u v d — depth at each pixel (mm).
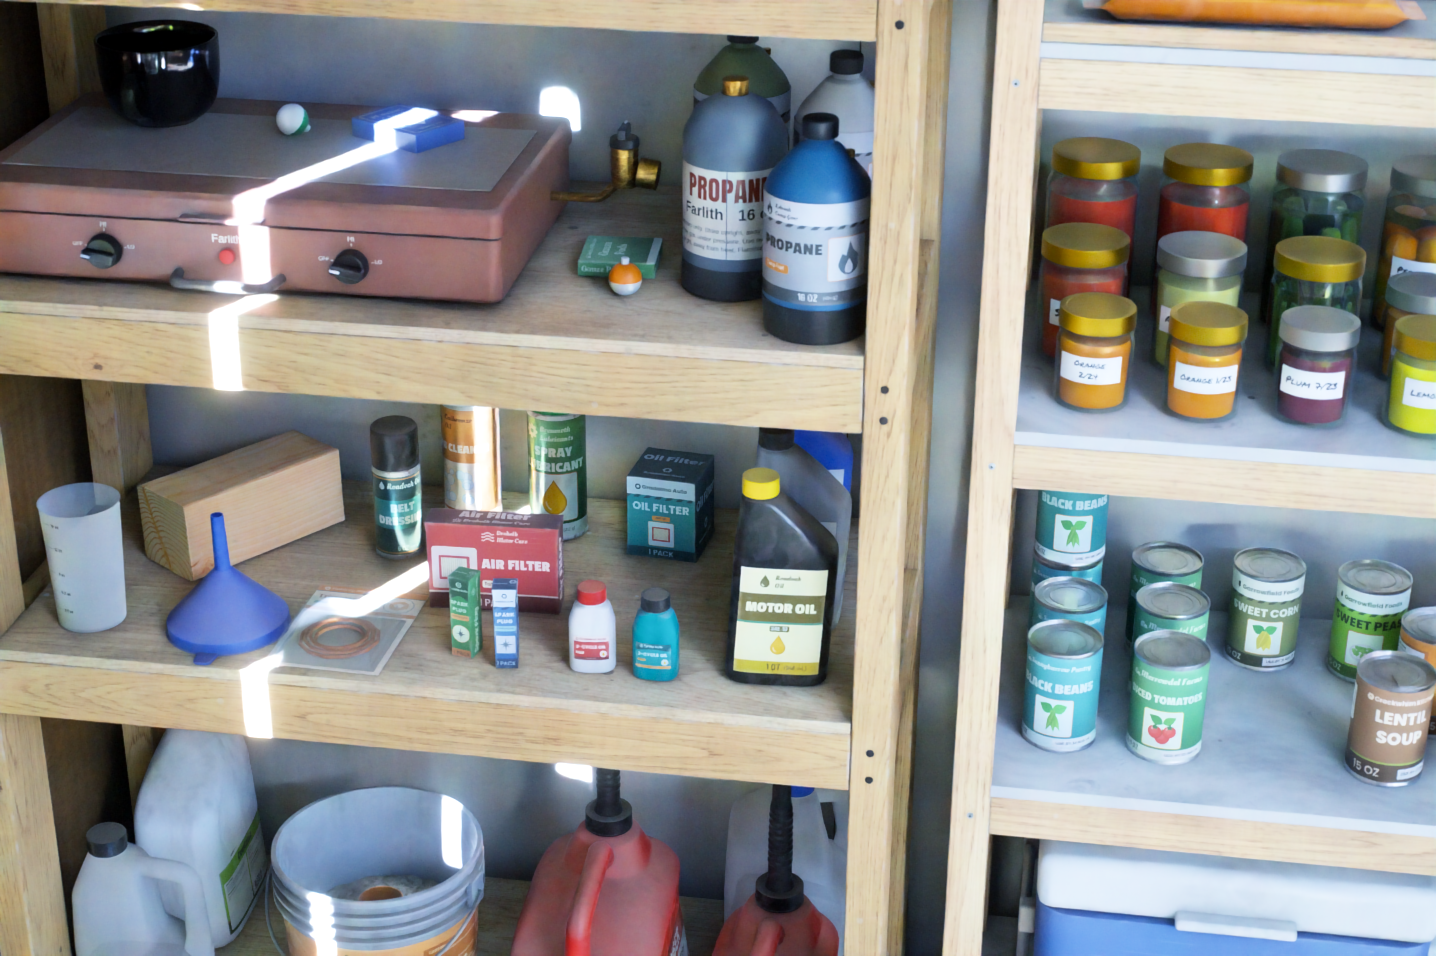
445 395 2166
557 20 1998
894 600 2182
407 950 2544
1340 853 2270
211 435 2764
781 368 2101
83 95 2459
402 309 2182
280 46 2546
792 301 2091
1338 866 2277
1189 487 2133
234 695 2345
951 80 2444
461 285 2165
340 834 2709
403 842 2731
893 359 2080
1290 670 2505
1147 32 1965
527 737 2311
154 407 2760
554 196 2339
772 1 1961
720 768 2291
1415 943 2360
